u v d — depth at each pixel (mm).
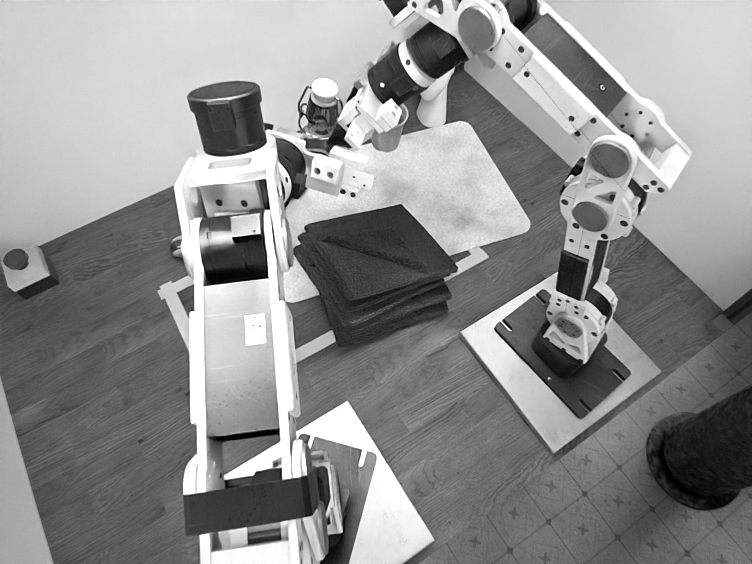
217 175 405
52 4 713
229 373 367
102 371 878
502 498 781
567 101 487
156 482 789
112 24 780
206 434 351
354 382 873
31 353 893
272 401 361
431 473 799
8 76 750
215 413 357
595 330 724
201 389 361
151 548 742
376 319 864
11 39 716
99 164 950
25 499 748
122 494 779
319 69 1071
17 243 975
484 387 870
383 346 906
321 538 394
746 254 848
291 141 549
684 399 1761
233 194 454
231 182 410
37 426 829
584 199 558
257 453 813
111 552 738
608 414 847
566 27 501
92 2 741
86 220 1027
